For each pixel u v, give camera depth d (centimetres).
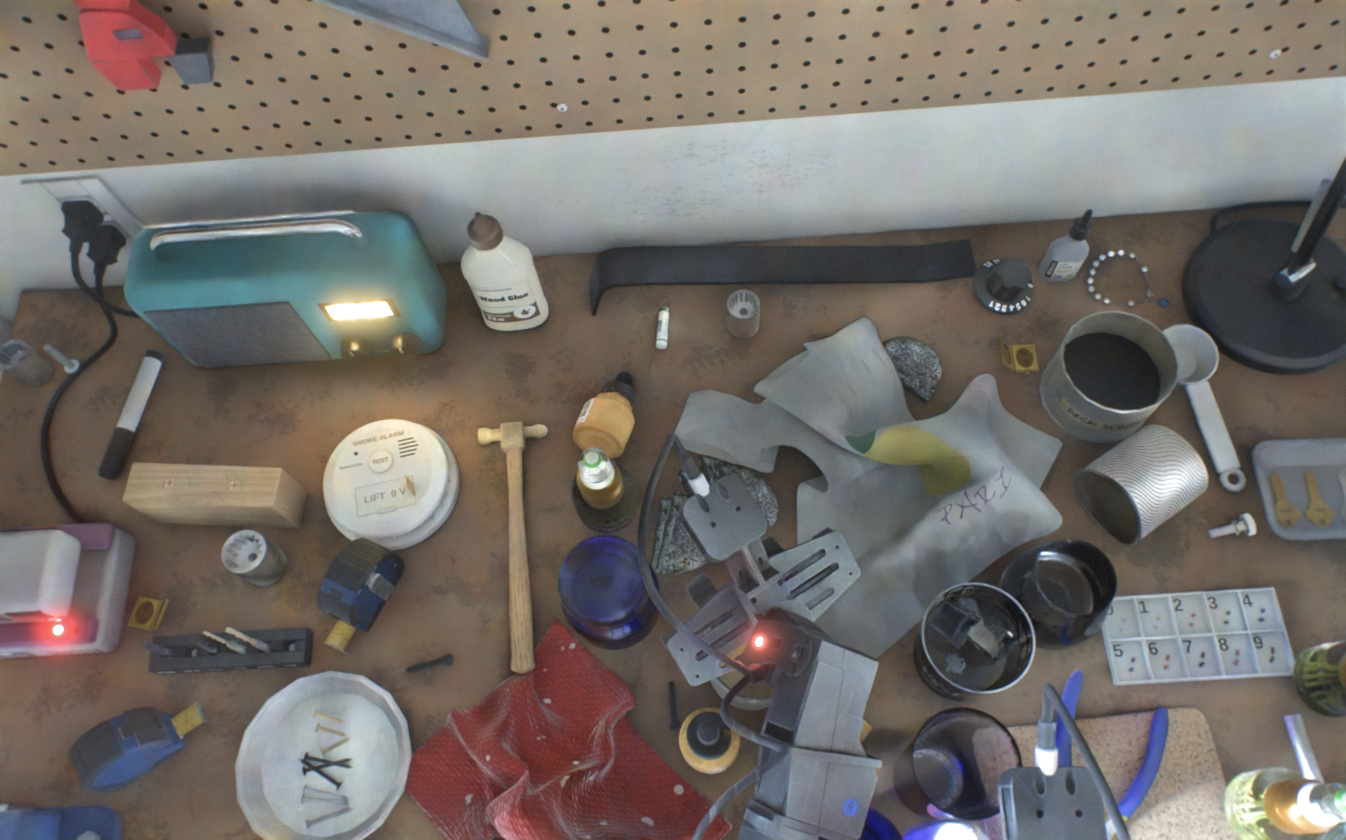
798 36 78.1
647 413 99.8
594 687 89.7
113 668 92.8
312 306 91.9
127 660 93.0
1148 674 87.3
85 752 83.1
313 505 97.9
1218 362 98.6
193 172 92.9
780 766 62.7
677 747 87.4
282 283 89.9
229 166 92.4
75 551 90.1
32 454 101.7
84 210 94.5
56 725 91.0
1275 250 100.7
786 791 60.9
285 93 81.2
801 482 96.2
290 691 89.2
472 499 97.3
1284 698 86.3
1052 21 78.0
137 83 74.6
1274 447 92.8
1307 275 96.3
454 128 85.8
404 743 86.8
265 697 91.0
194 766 89.0
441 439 98.4
